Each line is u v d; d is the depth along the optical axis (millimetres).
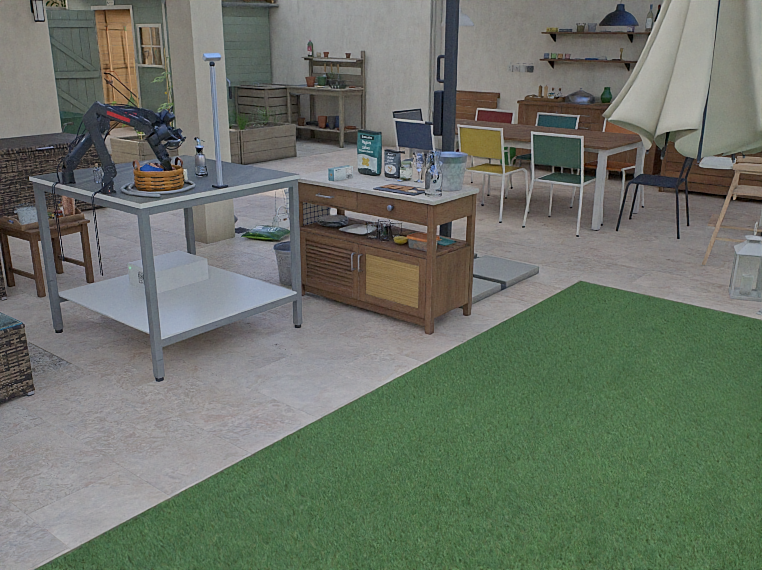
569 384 3858
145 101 11932
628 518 2792
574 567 2529
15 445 3255
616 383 3863
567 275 5562
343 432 3384
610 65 9254
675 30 3838
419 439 3336
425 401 3673
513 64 10069
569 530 2737
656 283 5393
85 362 4069
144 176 3733
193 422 3452
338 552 2615
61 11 12017
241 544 2648
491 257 5800
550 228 6892
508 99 10243
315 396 3702
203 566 2530
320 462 3145
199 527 2736
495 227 6917
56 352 4194
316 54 11975
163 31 11223
